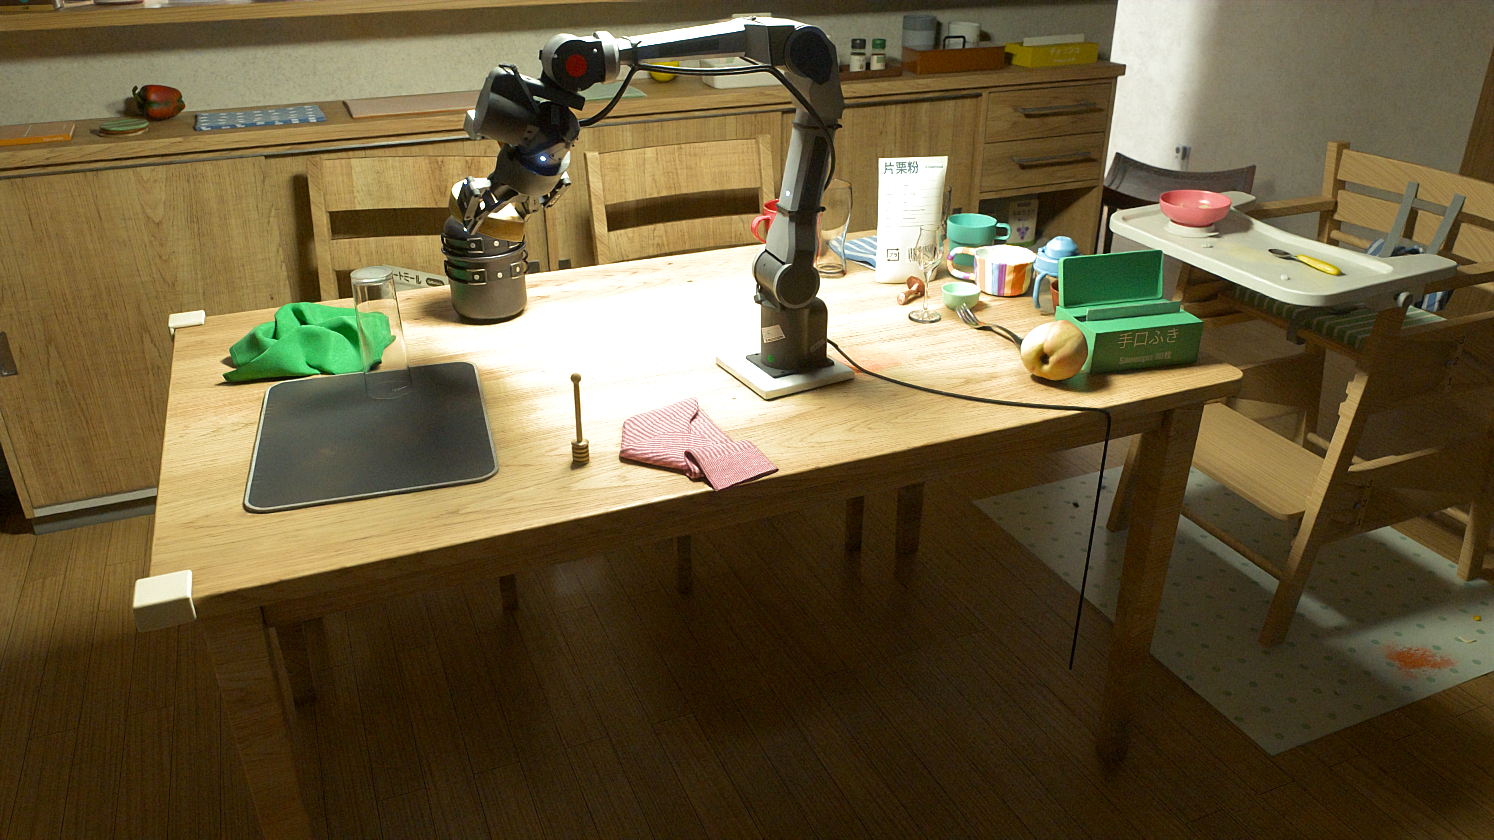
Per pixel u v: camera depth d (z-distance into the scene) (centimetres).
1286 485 207.1
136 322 231.7
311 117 232.7
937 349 157.7
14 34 225.1
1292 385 248.3
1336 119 385.0
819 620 216.5
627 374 149.9
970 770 180.3
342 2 224.4
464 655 206.7
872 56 282.6
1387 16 360.4
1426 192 211.5
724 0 280.5
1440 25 344.5
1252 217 220.8
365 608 219.8
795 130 137.8
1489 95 329.9
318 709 193.2
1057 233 337.8
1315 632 212.5
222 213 229.7
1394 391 192.6
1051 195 337.2
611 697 196.3
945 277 185.6
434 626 214.6
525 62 267.6
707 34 125.7
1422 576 229.3
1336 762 181.6
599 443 131.9
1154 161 469.7
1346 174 225.0
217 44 240.3
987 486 263.6
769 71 127.6
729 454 125.9
